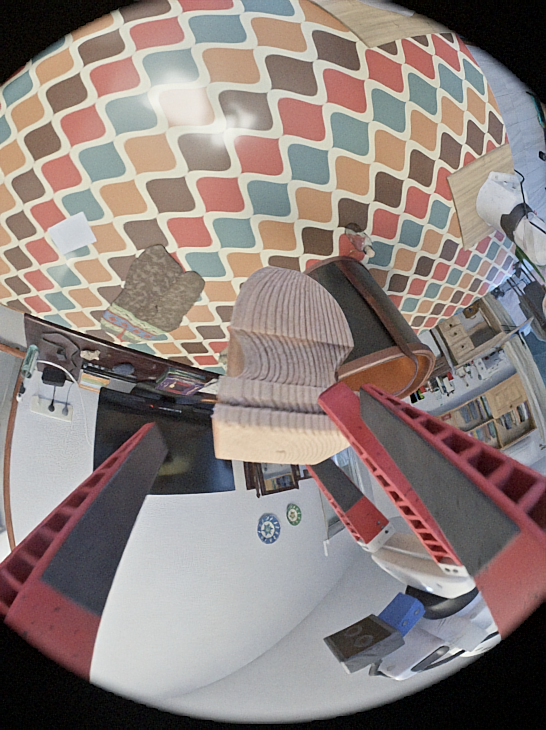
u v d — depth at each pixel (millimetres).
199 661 373
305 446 121
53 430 779
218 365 895
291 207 402
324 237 472
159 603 605
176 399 1221
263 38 96
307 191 373
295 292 170
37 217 265
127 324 595
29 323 557
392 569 102
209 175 322
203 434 1168
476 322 2266
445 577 53
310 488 1878
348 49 103
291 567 1261
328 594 1242
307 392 115
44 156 169
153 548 817
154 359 902
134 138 225
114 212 334
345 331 148
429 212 404
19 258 316
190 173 311
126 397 956
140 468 69
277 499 1567
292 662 447
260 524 1323
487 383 1999
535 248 218
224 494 1304
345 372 362
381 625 58
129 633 351
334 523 1933
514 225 254
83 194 277
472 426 2003
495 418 1665
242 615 795
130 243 404
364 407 86
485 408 1855
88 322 567
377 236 474
